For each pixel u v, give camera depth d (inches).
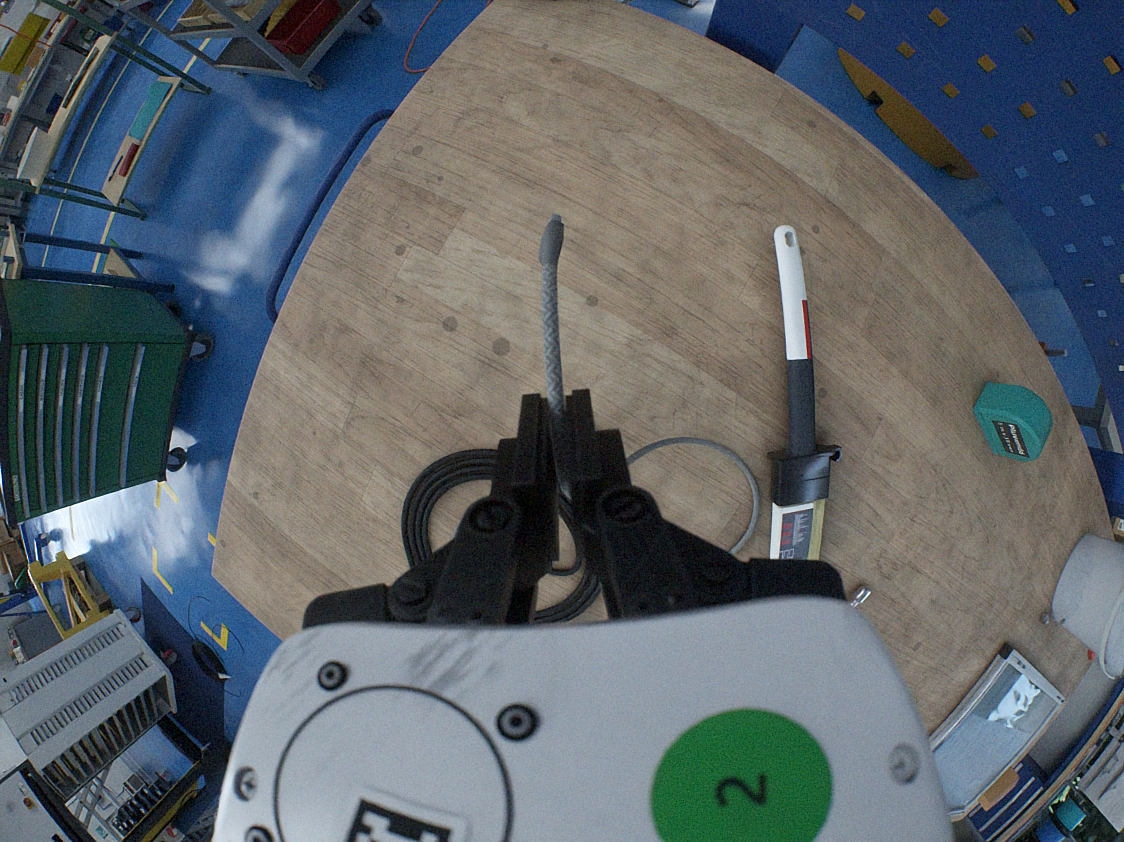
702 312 10.78
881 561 11.19
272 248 47.43
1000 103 3.48
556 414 4.32
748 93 9.67
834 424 10.82
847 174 9.73
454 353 11.45
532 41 9.95
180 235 48.50
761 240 10.36
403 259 11.22
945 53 3.64
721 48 9.47
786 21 7.72
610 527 2.92
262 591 13.31
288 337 11.82
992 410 9.14
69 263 52.87
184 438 52.89
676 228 10.54
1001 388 9.05
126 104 45.72
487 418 11.61
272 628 13.56
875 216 9.83
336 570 12.74
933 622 11.29
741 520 11.40
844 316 10.40
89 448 29.71
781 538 10.81
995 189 5.65
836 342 10.52
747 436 11.10
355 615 2.68
